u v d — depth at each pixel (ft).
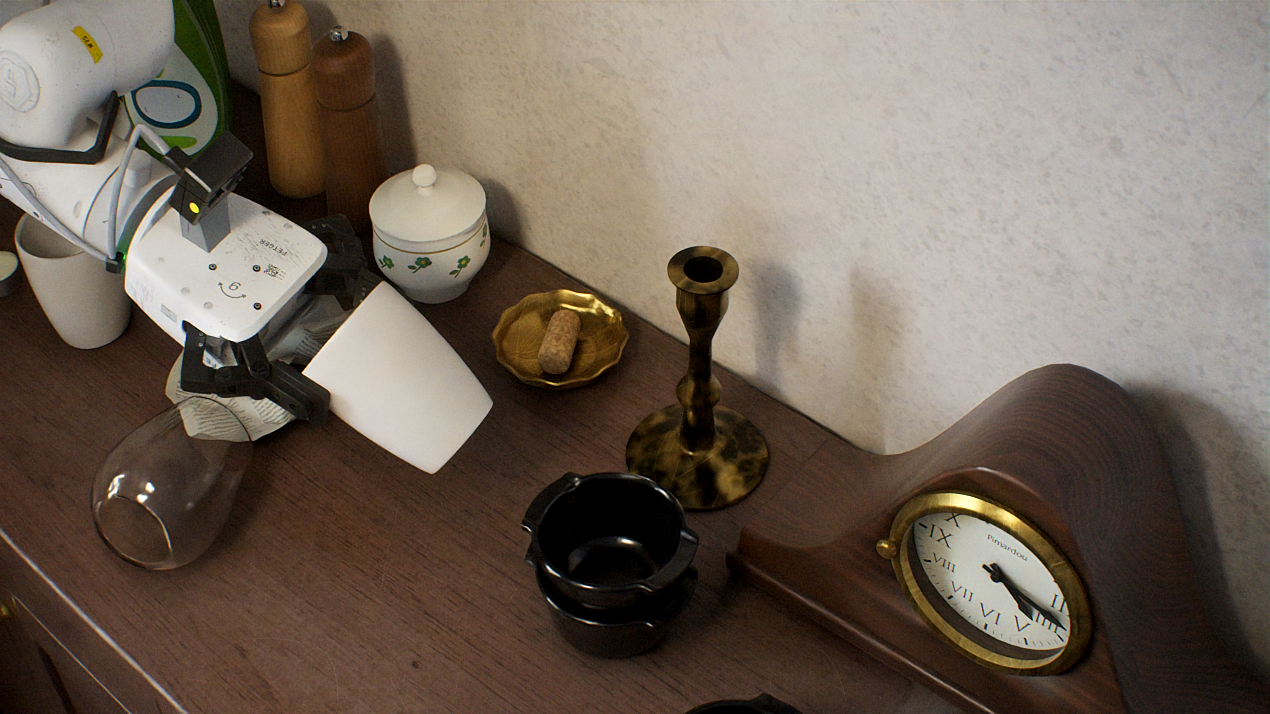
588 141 3.822
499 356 3.804
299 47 4.041
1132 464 2.801
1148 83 2.642
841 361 3.630
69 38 3.136
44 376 3.891
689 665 3.278
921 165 3.130
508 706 3.216
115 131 4.538
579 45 3.646
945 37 2.906
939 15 2.886
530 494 3.606
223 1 4.644
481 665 3.287
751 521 3.345
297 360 3.834
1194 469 3.048
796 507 3.359
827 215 3.398
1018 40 2.791
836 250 3.439
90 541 3.522
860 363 3.588
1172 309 2.877
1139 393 3.048
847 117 3.197
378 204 3.911
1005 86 2.871
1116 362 3.048
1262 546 3.022
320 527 3.547
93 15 3.222
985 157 3.002
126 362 3.920
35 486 3.637
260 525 3.552
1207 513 3.084
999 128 2.937
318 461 3.683
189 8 3.783
